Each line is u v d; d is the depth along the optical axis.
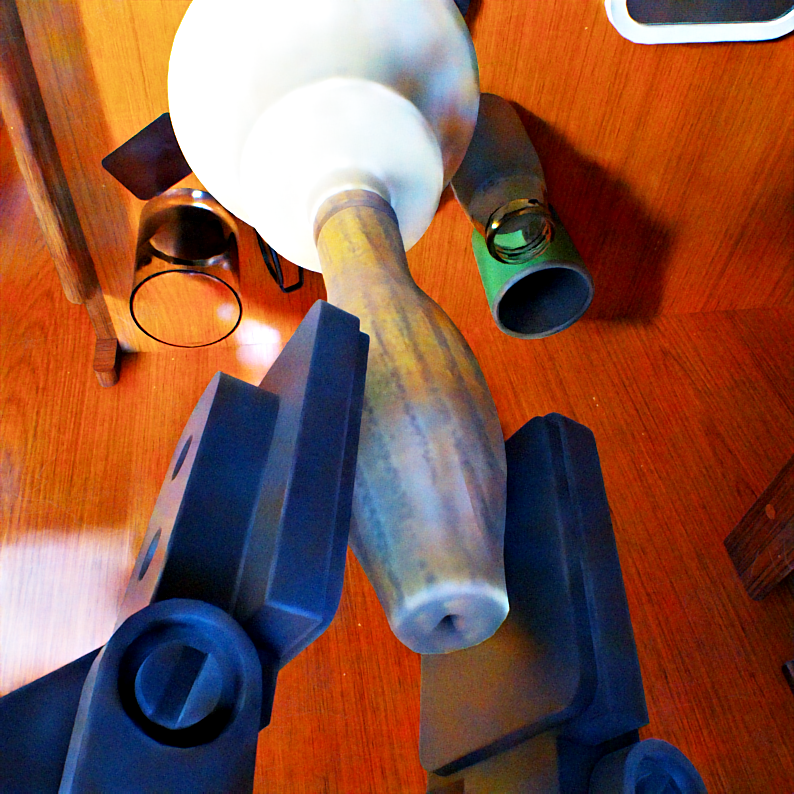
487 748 0.080
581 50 0.518
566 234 0.584
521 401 0.663
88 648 0.495
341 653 0.504
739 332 0.742
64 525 0.554
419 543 0.076
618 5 0.488
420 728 0.091
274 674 0.062
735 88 0.561
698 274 0.713
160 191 0.465
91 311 0.626
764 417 0.670
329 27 0.160
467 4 0.472
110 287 0.610
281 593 0.058
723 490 0.614
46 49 0.457
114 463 0.593
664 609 0.541
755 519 0.536
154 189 0.463
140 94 0.491
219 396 0.077
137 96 0.491
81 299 0.565
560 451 0.091
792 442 0.652
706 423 0.660
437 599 0.073
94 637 0.500
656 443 0.642
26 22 0.442
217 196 0.203
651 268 0.696
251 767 0.051
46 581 0.524
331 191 0.140
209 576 0.064
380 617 0.523
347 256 0.122
